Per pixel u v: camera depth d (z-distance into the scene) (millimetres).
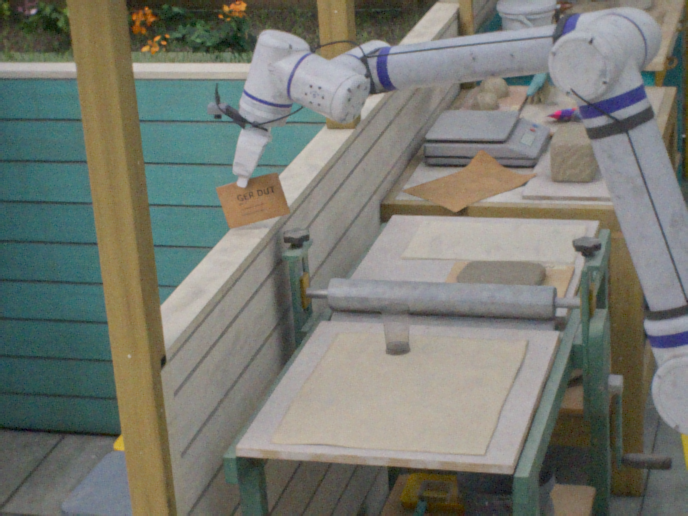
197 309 3060
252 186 3393
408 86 3285
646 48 2948
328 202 3849
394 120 4426
